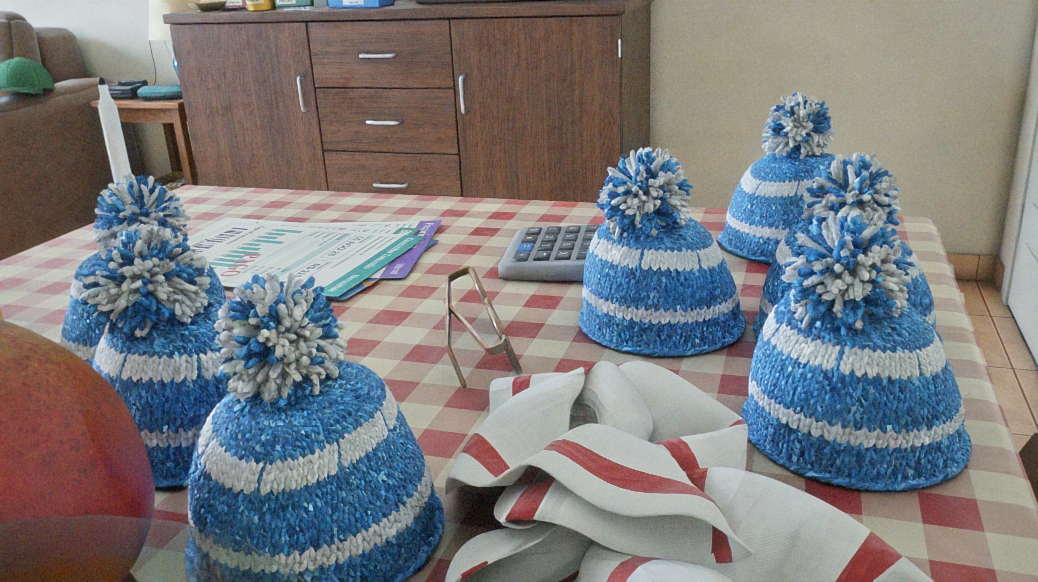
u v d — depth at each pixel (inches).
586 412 16.13
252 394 14.43
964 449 17.12
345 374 15.13
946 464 16.59
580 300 25.45
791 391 16.69
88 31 129.17
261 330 14.42
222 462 14.09
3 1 131.72
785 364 16.83
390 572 14.47
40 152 113.59
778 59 102.18
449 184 100.98
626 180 21.85
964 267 104.17
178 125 112.78
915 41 97.25
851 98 101.38
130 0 125.13
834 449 16.36
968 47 95.92
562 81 92.62
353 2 99.44
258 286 14.07
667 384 16.61
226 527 13.94
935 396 16.19
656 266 21.37
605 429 13.69
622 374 16.26
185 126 113.42
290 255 29.88
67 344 21.59
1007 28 94.17
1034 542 14.78
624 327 22.02
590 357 21.99
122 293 16.88
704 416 16.35
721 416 16.38
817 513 11.51
